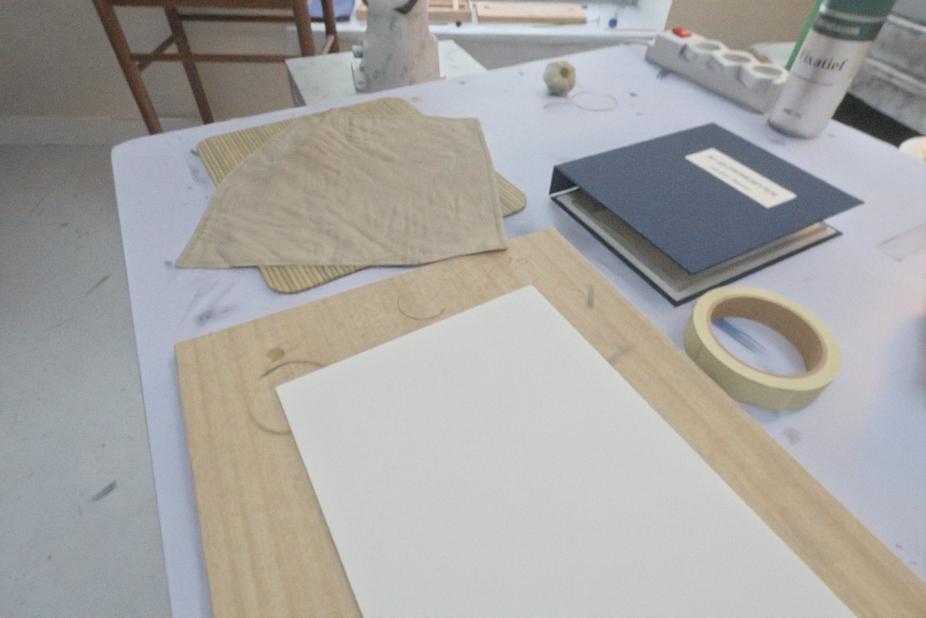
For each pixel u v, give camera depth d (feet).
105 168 6.298
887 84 3.875
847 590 0.854
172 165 1.839
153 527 3.248
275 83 6.251
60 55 5.949
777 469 1.008
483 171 1.827
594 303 1.329
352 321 1.262
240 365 1.156
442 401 1.093
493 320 1.268
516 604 0.820
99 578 3.030
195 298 1.359
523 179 1.831
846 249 1.585
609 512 0.931
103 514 3.298
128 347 4.289
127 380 4.050
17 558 3.097
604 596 0.832
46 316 4.516
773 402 1.129
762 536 0.908
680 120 2.209
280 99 6.393
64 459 3.560
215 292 1.378
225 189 1.702
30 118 6.414
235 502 0.933
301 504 0.933
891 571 0.877
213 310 1.330
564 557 0.873
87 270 4.960
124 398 3.929
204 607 0.845
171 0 4.300
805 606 0.829
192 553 0.905
